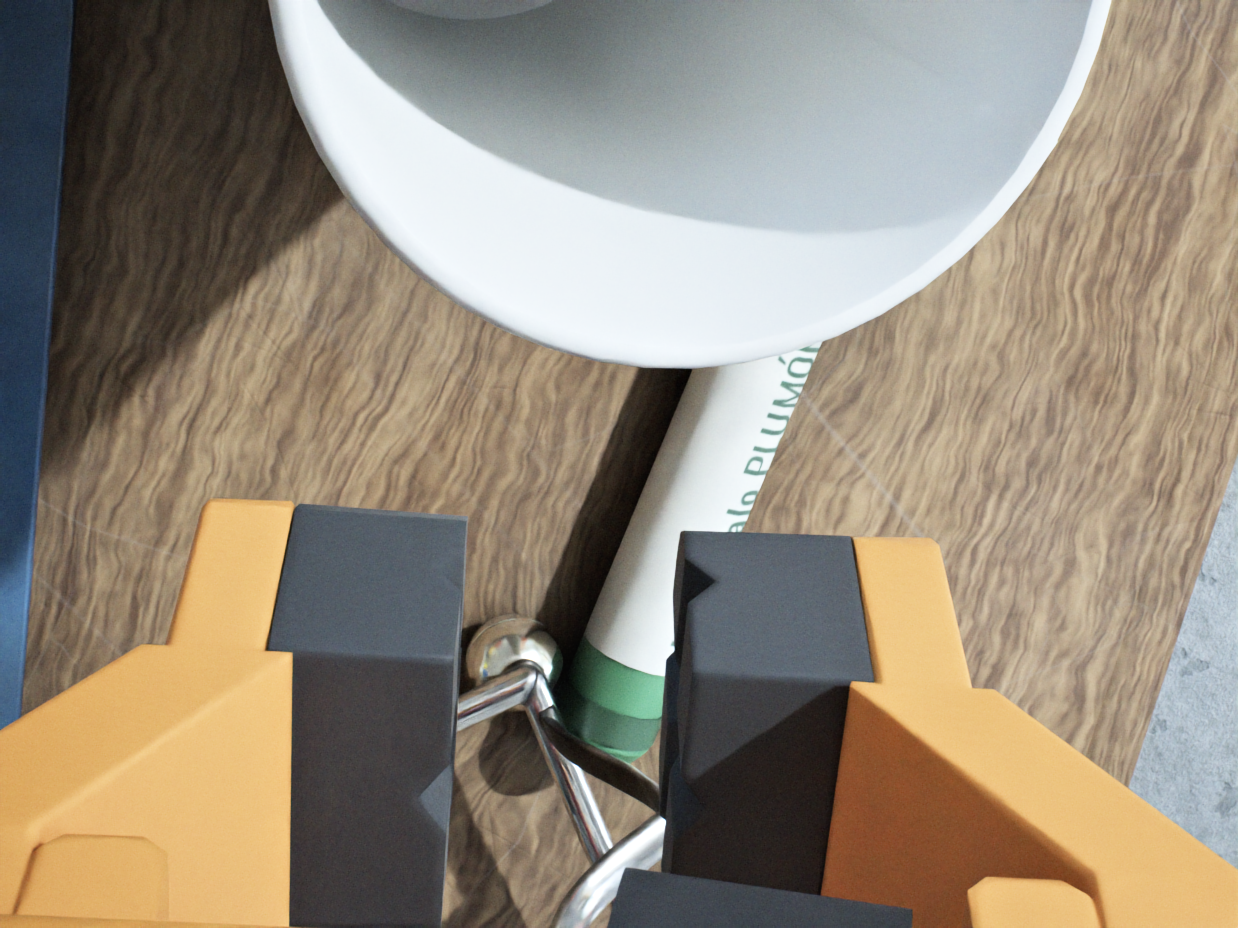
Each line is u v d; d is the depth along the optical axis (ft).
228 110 1.088
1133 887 0.381
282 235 1.114
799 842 0.447
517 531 1.194
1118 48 1.203
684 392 1.173
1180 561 1.309
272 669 0.418
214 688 0.409
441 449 1.169
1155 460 1.286
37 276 1.052
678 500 1.166
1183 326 1.264
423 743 0.434
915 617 0.449
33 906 0.354
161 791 0.398
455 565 0.457
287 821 0.437
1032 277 1.230
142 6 1.063
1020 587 1.287
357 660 0.425
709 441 1.159
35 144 1.034
